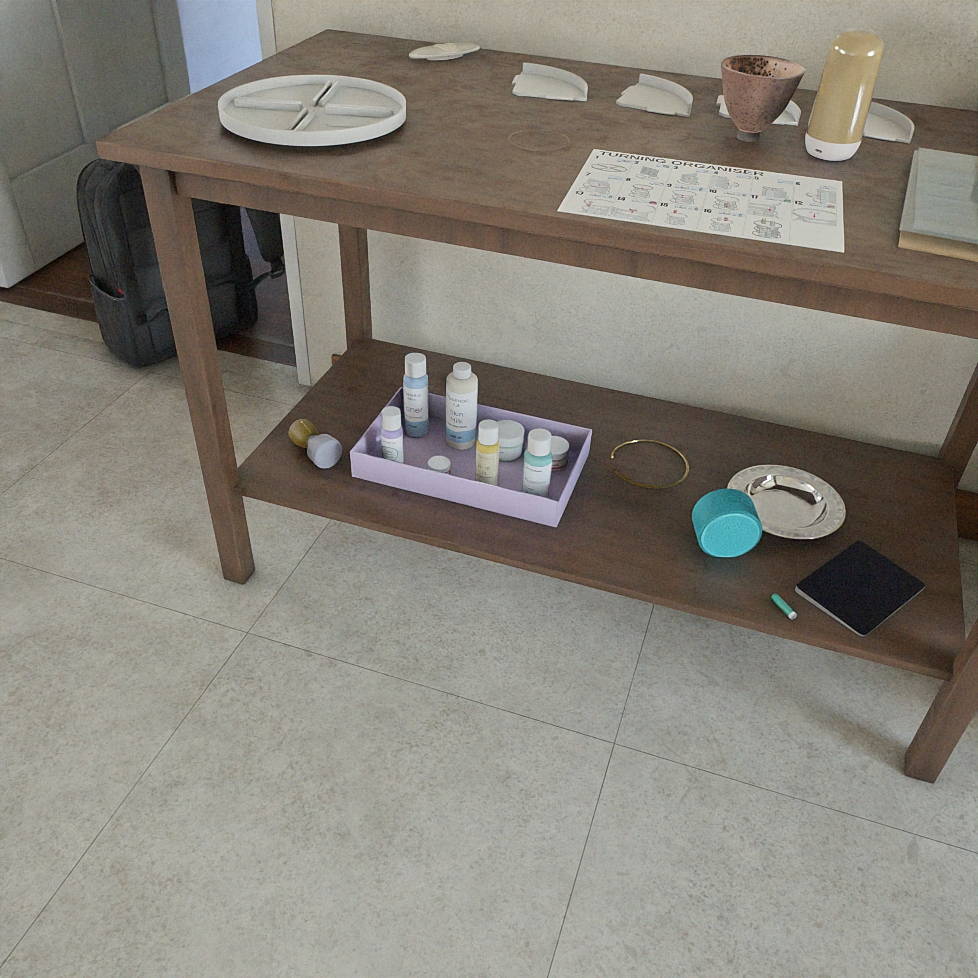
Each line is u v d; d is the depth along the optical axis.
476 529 1.388
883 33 1.295
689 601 1.286
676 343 1.683
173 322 1.257
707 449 1.566
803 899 1.166
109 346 2.084
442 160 1.073
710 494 1.341
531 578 1.595
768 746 1.343
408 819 1.233
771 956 1.109
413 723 1.353
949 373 1.550
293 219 1.797
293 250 1.839
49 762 1.283
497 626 1.507
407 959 1.093
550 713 1.375
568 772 1.298
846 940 1.127
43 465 1.792
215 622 1.493
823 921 1.145
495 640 1.483
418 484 1.439
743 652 1.481
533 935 1.119
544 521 1.398
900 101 1.316
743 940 1.123
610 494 1.463
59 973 1.067
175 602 1.524
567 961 1.097
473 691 1.402
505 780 1.285
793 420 1.698
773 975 1.092
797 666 1.462
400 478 1.444
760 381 1.673
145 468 1.795
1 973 1.065
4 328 2.188
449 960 1.093
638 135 1.164
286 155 1.068
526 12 1.433
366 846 1.202
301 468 1.489
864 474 1.526
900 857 1.215
